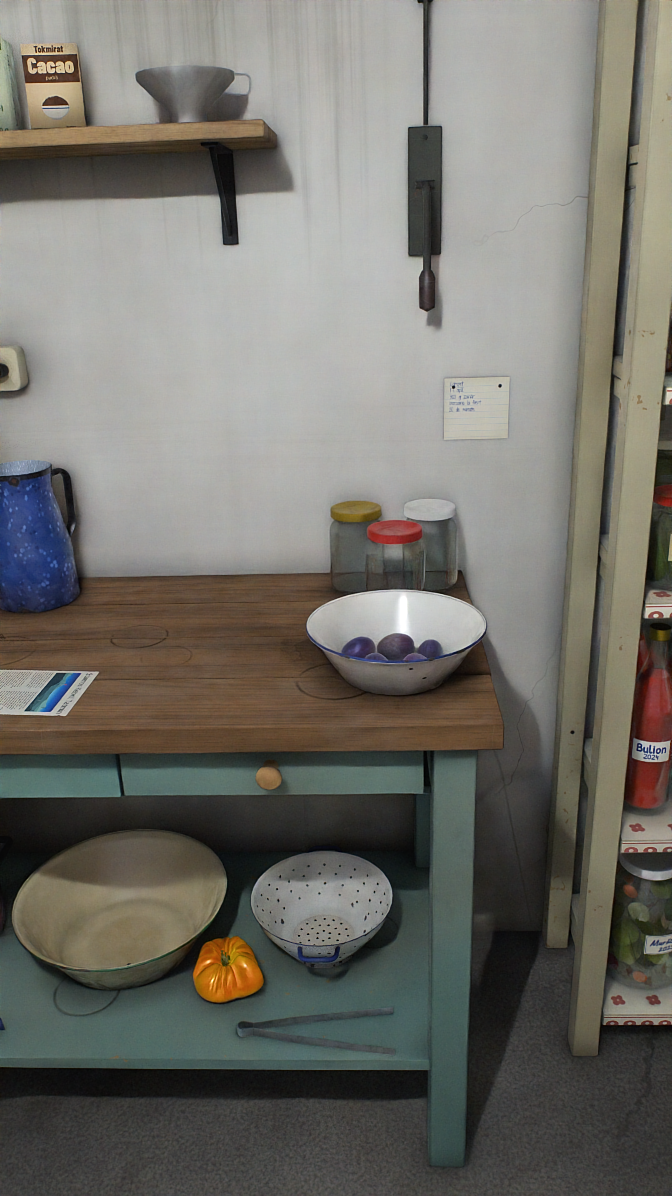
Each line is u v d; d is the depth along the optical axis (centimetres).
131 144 124.3
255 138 122.7
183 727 113.9
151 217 143.3
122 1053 139.3
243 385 152.4
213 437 155.7
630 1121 150.1
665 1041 164.6
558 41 132.6
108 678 127.2
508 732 174.6
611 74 129.4
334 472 157.3
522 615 165.7
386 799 181.0
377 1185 141.5
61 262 146.1
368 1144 148.0
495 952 186.5
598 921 151.1
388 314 147.4
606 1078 157.9
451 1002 131.1
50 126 130.3
